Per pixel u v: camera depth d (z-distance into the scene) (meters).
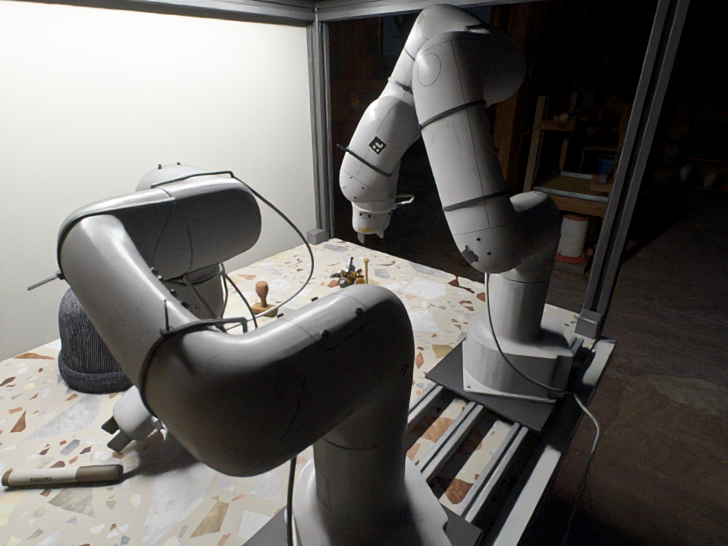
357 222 0.751
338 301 0.283
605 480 1.332
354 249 1.179
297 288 0.966
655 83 0.636
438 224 3.602
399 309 0.298
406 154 6.703
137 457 0.540
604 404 1.641
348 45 1.425
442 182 0.471
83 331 0.626
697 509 1.239
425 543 0.341
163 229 0.339
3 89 0.629
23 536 0.446
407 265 1.080
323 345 0.249
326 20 0.989
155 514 0.470
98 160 0.754
